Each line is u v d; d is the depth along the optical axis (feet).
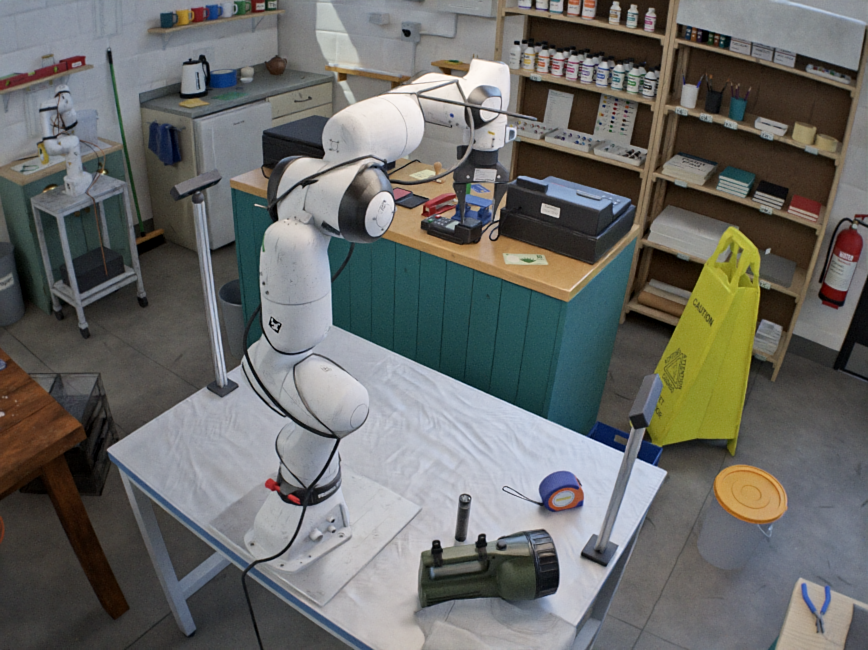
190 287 12.050
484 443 5.122
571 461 4.989
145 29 11.787
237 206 8.328
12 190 9.942
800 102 9.286
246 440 4.990
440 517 4.469
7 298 10.422
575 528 4.424
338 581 3.935
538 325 6.489
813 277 10.423
